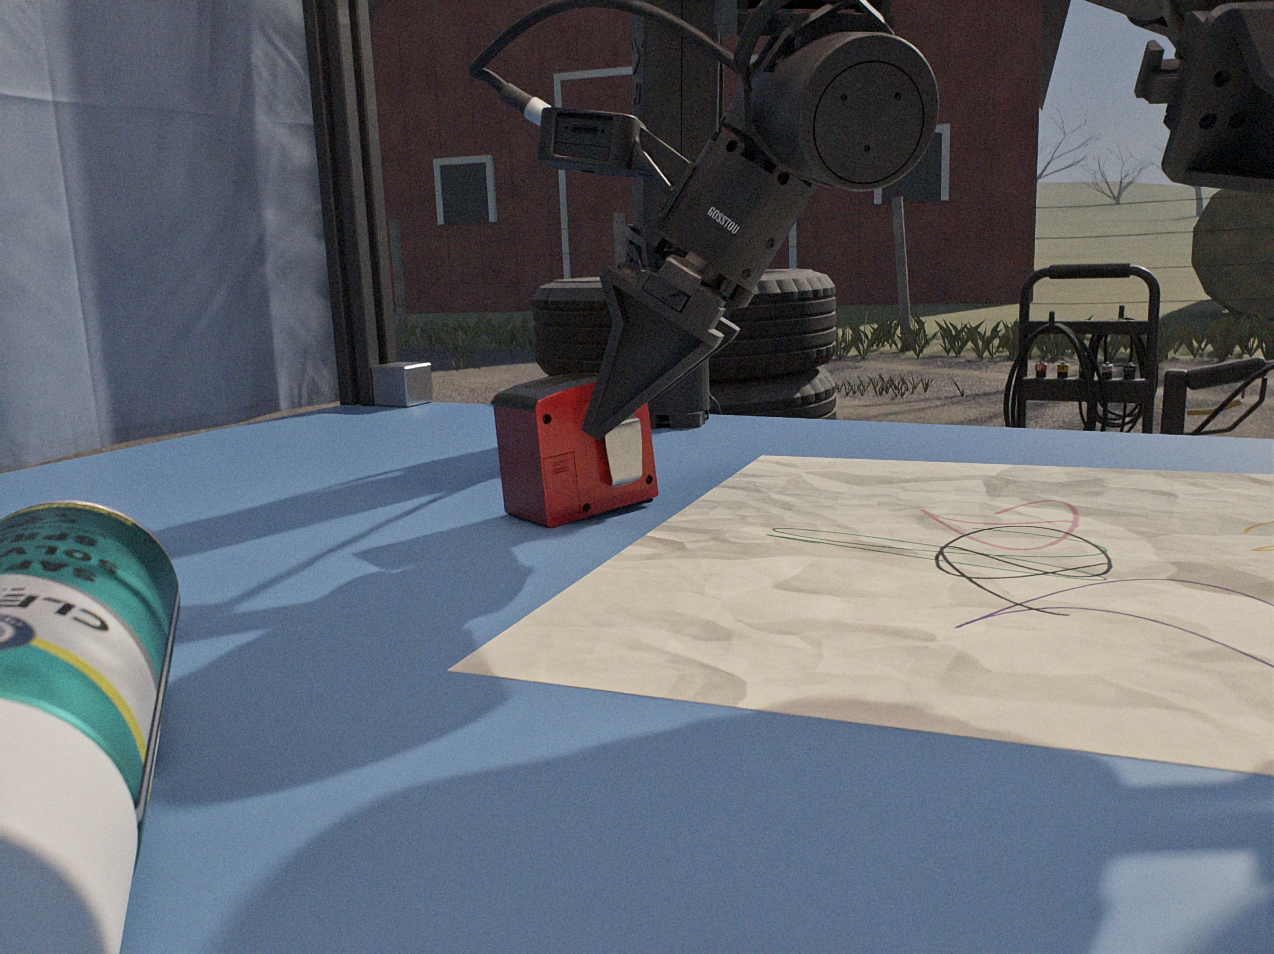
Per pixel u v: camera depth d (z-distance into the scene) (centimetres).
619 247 1065.8
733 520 54.3
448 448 77.1
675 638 38.5
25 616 23.5
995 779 27.9
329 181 96.8
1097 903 22.6
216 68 89.7
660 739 30.8
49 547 28.1
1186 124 38.3
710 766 29.1
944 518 53.1
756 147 52.3
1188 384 218.4
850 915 22.5
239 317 92.9
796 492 59.7
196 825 27.1
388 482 66.6
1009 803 26.7
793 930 22.1
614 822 26.5
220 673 37.0
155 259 85.7
